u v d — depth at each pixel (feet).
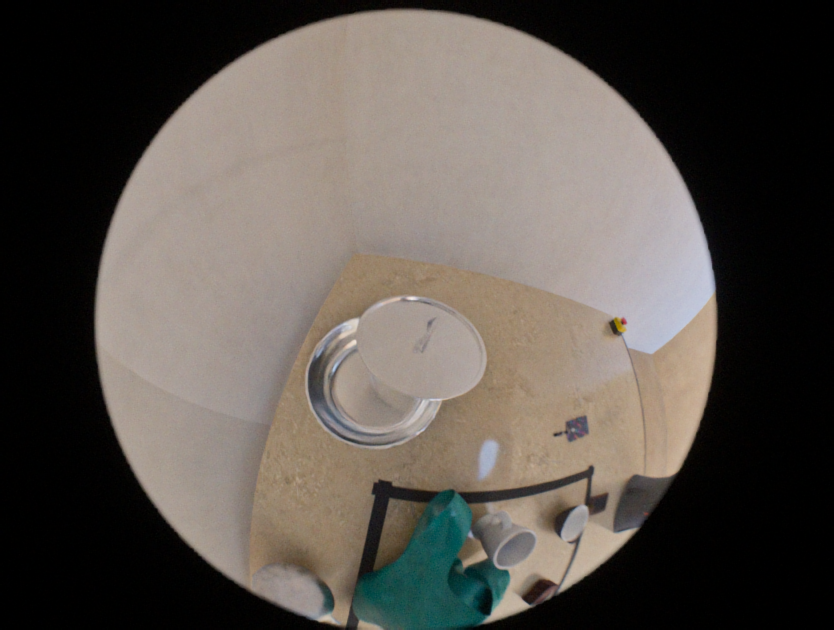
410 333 1.143
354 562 0.449
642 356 4.102
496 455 0.937
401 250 3.615
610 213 1.628
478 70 0.721
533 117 1.082
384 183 2.503
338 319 1.499
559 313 1.715
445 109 1.376
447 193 2.497
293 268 1.846
